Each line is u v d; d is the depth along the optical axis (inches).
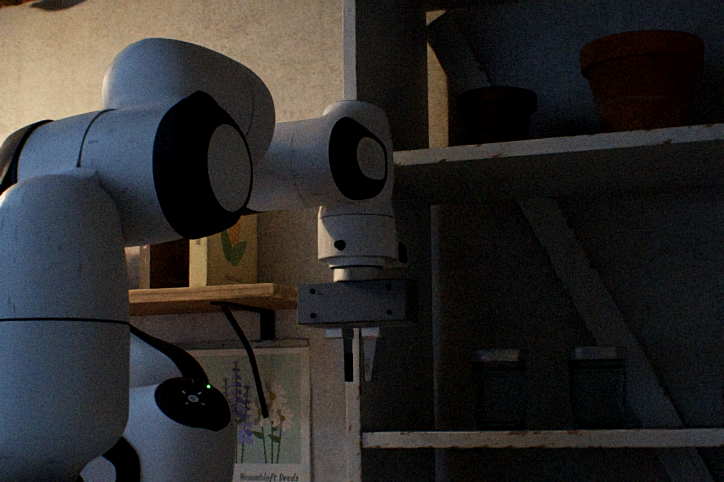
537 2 72.94
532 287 71.03
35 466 34.98
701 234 67.99
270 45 78.93
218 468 44.90
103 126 38.75
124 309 36.37
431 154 60.79
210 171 37.55
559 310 70.31
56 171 38.48
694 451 65.98
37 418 34.25
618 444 55.93
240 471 75.80
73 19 84.61
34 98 84.98
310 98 77.48
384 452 63.20
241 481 75.70
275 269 76.94
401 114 68.91
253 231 76.02
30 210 35.37
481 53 73.81
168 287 73.60
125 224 38.51
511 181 65.60
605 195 70.15
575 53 71.75
